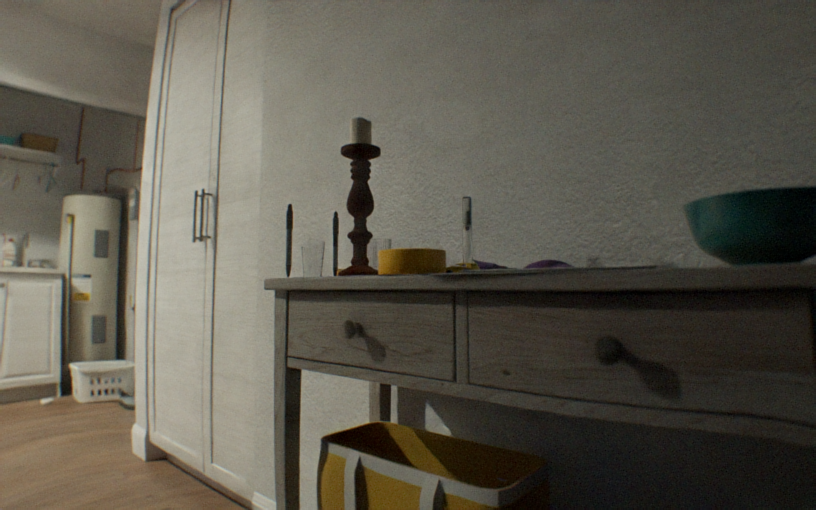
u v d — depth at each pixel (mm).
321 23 1444
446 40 1126
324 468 881
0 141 3210
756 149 706
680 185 782
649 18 826
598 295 547
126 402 2989
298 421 923
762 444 670
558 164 925
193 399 1820
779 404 421
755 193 459
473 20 1079
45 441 2226
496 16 1040
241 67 1764
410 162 1170
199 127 1947
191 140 1986
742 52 723
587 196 884
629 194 836
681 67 788
